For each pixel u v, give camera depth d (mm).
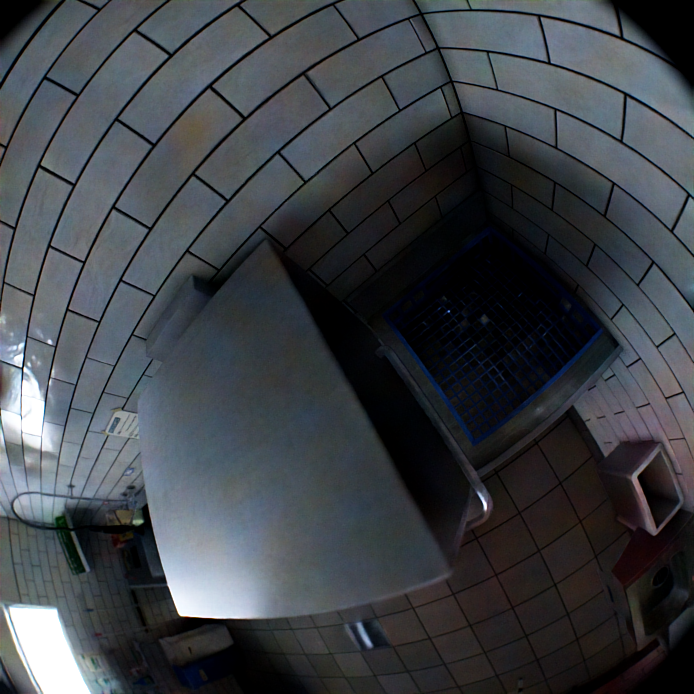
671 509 255
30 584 735
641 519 357
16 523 1002
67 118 188
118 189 358
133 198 390
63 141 216
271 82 328
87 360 599
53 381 568
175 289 601
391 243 791
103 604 1235
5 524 881
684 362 227
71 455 855
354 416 311
